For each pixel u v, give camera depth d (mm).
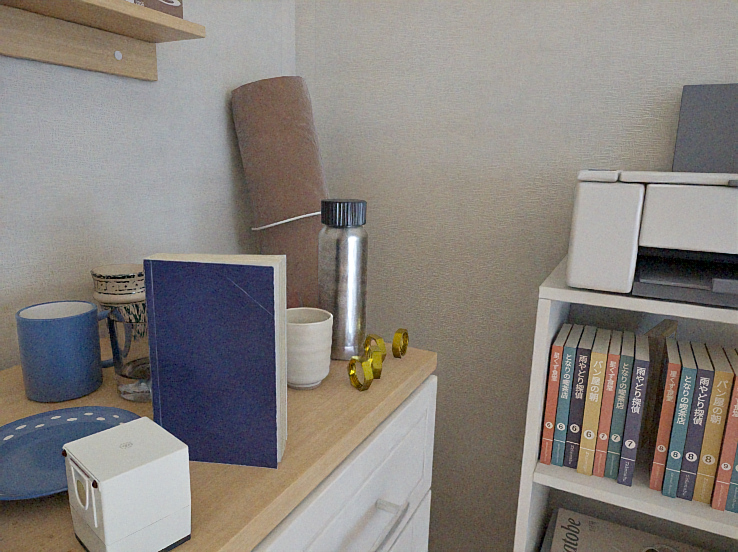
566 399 715
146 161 822
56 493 385
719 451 646
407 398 658
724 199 558
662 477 681
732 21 786
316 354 593
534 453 713
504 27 931
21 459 445
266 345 427
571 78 897
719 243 567
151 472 334
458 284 1055
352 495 530
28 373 554
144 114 809
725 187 557
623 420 690
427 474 743
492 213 999
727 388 630
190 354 438
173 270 424
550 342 717
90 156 738
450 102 998
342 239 663
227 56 951
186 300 428
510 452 1069
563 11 885
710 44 803
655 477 685
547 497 980
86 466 326
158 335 438
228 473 444
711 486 657
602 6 858
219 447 454
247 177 946
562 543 872
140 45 770
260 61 1032
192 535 370
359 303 690
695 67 816
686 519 644
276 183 915
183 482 353
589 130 899
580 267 636
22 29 624
